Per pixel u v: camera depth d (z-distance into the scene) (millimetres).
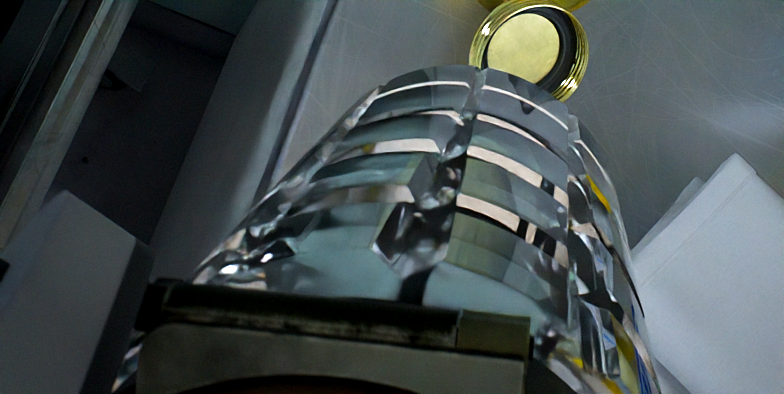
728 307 433
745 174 466
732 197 461
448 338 61
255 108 683
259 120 630
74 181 1255
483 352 61
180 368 62
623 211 502
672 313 423
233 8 1206
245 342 61
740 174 466
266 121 593
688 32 551
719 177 462
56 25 952
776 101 558
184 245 753
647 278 429
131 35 1334
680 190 518
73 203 63
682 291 431
